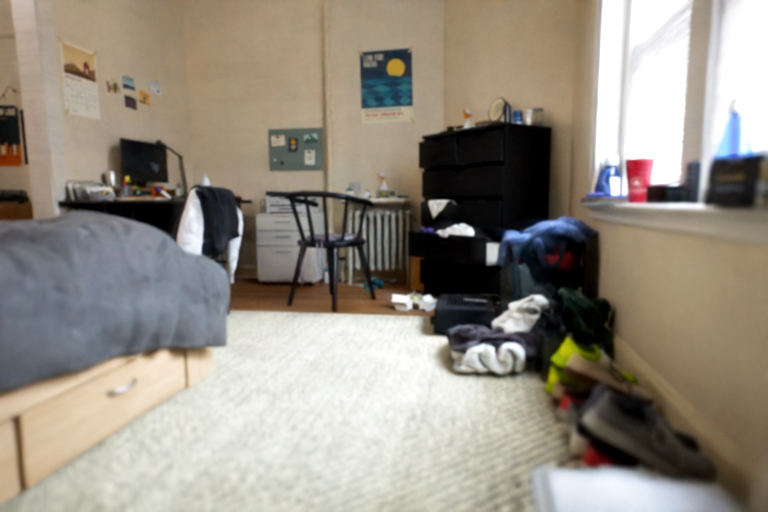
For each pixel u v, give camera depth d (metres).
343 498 1.217
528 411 1.708
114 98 3.747
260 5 4.467
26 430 1.251
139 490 1.260
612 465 1.256
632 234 2.003
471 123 4.029
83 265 1.416
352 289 4.090
